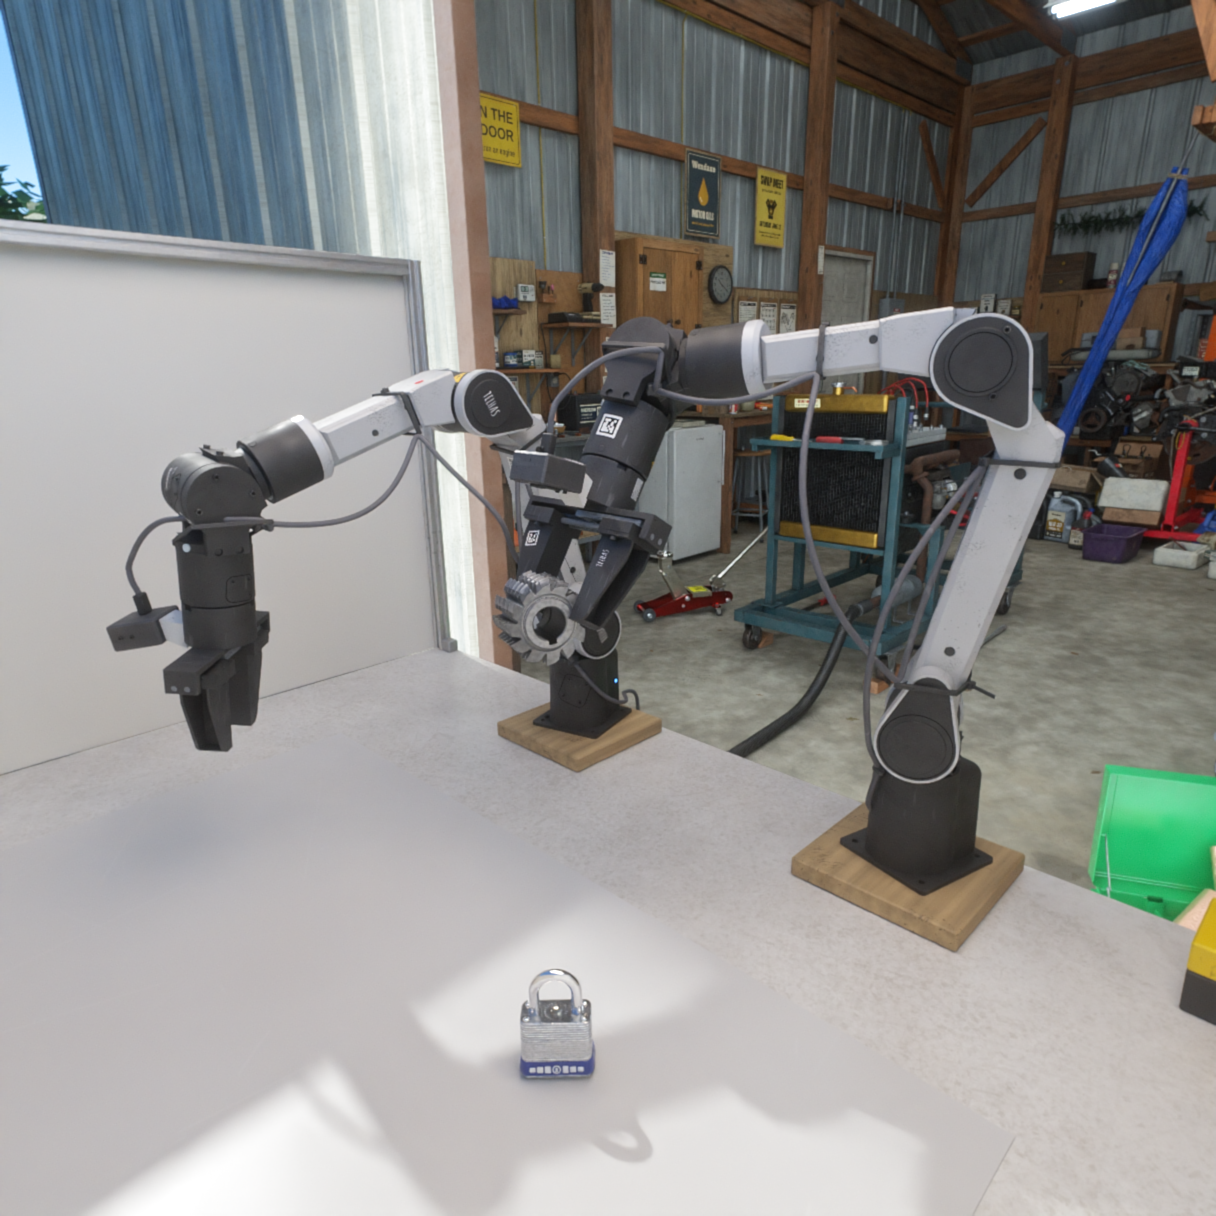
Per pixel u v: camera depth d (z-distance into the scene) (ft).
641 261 15.654
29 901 2.305
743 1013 1.849
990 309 25.901
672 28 16.570
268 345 3.417
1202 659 11.127
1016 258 25.555
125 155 10.450
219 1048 1.790
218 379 3.304
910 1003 1.877
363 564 3.915
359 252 7.331
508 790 2.836
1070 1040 1.775
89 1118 1.638
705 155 17.713
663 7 16.298
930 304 26.495
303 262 3.392
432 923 2.164
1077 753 8.574
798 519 11.057
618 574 2.131
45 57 11.572
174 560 3.313
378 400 2.421
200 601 2.211
